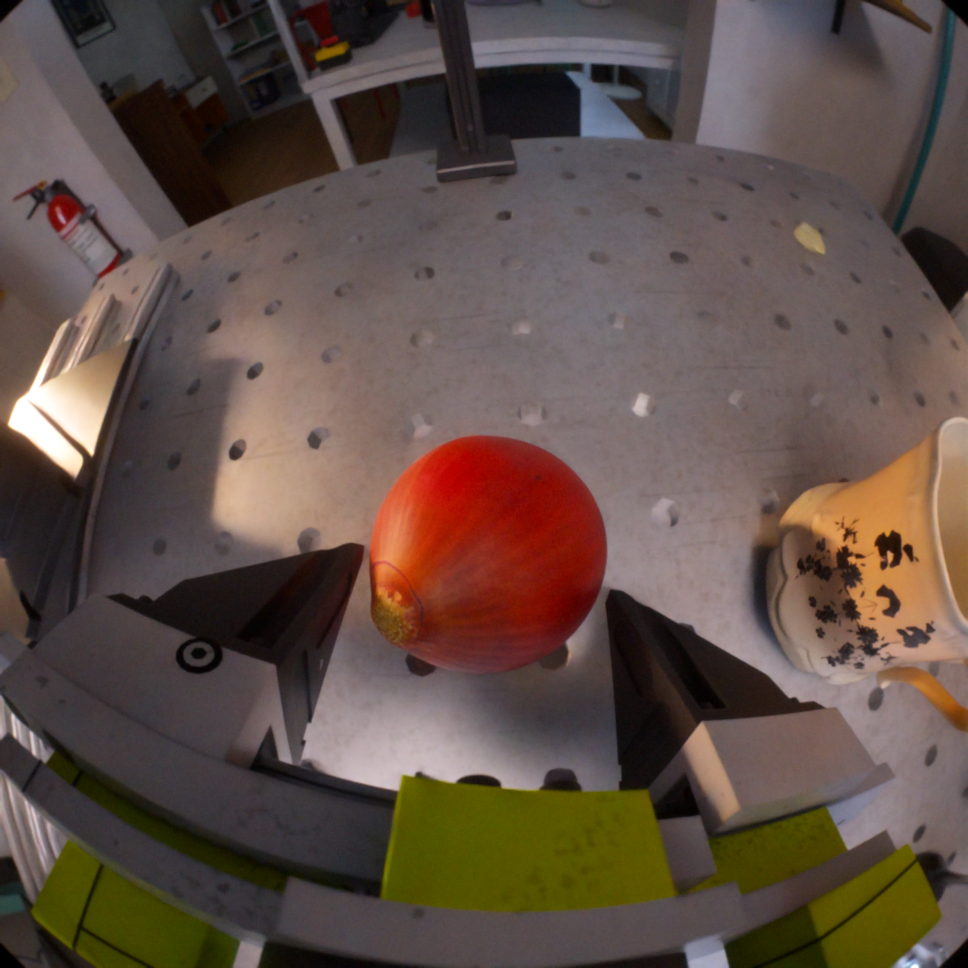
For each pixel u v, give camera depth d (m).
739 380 0.182
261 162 1.892
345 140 0.782
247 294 0.250
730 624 0.145
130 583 0.183
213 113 2.091
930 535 0.060
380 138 1.727
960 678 0.105
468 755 0.141
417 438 0.190
